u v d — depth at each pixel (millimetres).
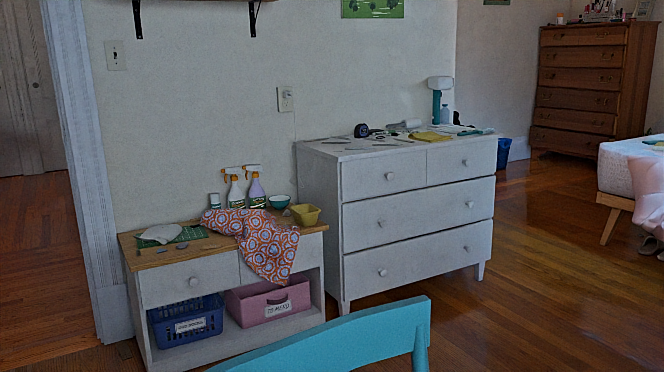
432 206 2376
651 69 4651
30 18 5107
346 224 2161
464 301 2501
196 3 2103
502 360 2030
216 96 2230
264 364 562
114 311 2197
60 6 1862
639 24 4413
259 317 2184
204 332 2086
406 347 673
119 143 2080
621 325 2254
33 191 4738
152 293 1864
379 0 2493
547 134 5157
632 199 2939
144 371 2024
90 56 1959
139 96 2077
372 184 2180
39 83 5261
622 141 3122
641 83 4625
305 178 2397
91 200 2062
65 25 1882
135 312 2064
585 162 5261
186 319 2028
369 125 2651
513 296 2537
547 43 5058
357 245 2214
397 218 2289
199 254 1902
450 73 2834
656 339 2142
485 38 4851
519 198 4117
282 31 2309
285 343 580
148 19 2029
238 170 2271
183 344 2060
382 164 2182
